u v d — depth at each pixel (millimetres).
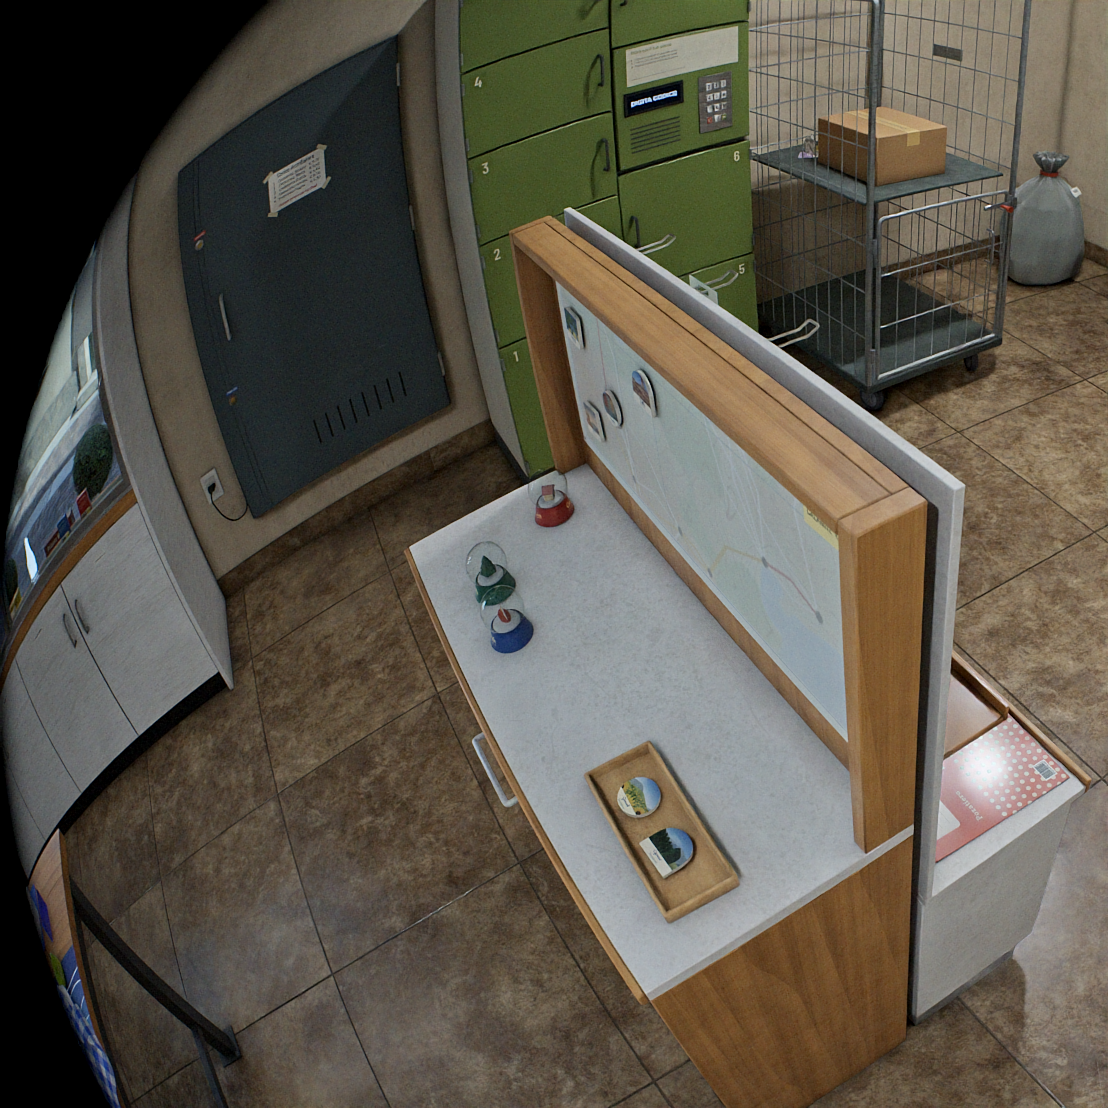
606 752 1163
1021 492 2904
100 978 1379
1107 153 3696
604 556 1403
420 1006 1688
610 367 1200
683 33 2025
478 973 1768
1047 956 1909
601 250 1164
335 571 2572
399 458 2780
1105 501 2899
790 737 1197
